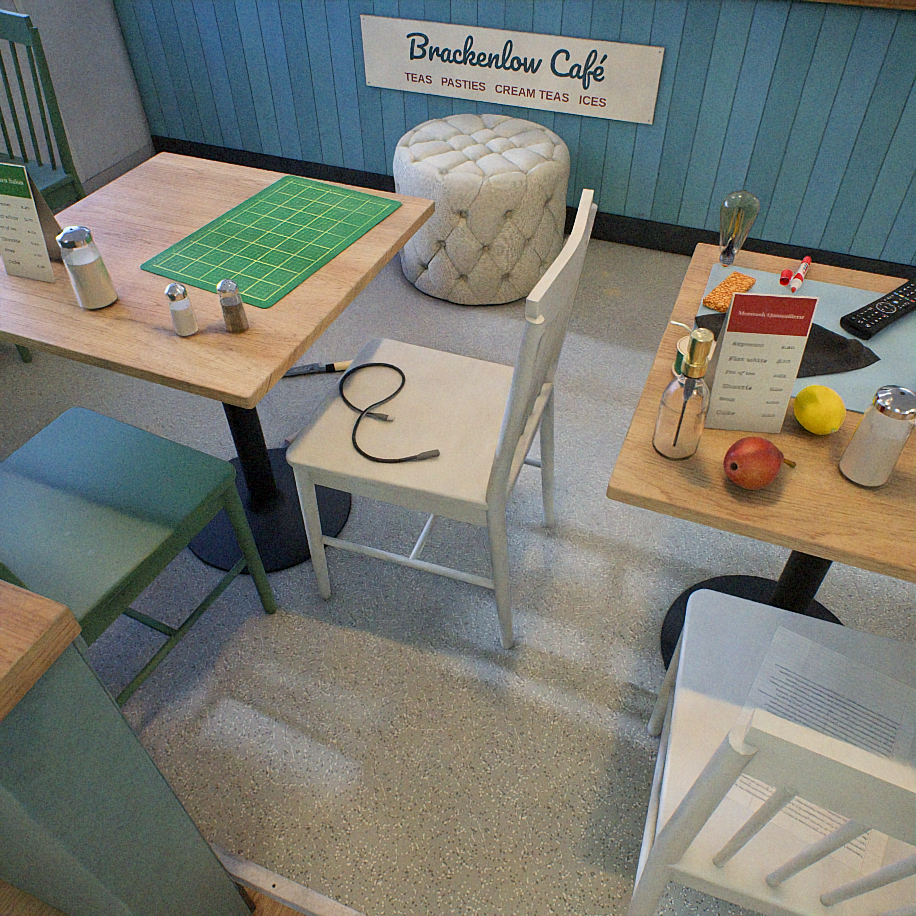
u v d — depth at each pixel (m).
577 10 2.483
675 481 1.002
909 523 0.948
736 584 1.776
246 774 1.472
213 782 1.462
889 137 2.386
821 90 2.372
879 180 2.476
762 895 0.907
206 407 2.262
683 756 1.028
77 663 0.724
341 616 1.731
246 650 1.669
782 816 0.971
